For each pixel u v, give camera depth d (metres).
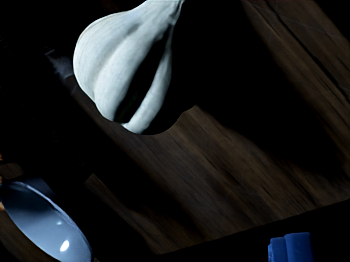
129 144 0.371
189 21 0.252
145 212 0.413
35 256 0.591
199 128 0.324
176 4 0.249
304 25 0.245
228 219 0.363
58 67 0.360
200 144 0.332
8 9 0.351
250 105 0.292
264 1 0.248
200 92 0.265
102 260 0.505
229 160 0.327
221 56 0.282
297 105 0.275
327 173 0.292
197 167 0.347
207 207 0.368
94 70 0.252
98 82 0.253
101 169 0.408
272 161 0.309
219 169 0.337
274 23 0.253
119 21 0.251
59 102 0.384
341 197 0.297
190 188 0.365
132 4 0.292
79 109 0.377
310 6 0.237
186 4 0.250
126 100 0.247
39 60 0.367
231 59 0.280
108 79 0.245
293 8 0.243
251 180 0.328
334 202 0.302
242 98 0.292
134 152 0.373
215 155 0.331
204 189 0.357
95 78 0.254
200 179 0.353
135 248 0.456
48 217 0.484
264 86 0.279
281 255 0.137
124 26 0.249
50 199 0.414
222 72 0.288
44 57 0.362
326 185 0.298
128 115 0.254
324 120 0.272
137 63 0.243
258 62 0.272
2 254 0.647
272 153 0.305
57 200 0.417
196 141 0.333
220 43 0.277
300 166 0.299
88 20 0.318
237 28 0.266
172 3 0.249
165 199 0.388
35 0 0.332
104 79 0.247
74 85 0.363
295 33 0.250
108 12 0.305
